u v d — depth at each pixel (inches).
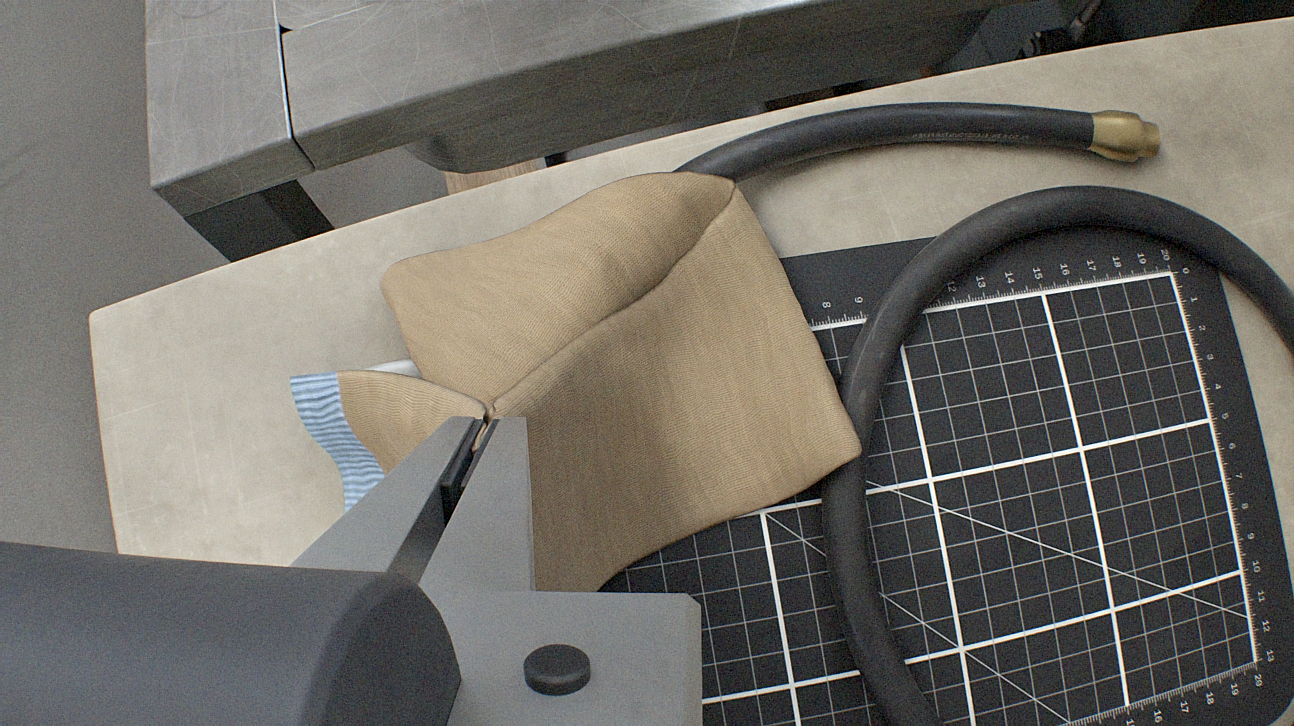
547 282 10.04
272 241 15.66
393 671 2.54
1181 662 10.14
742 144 11.17
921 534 10.61
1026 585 10.44
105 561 2.54
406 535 6.01
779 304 10.67
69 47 53.70
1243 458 10.74
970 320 11.22
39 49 53.81
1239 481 10.67
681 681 3.33
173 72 13.31
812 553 10.58
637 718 3.14
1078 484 10.71
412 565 6.12
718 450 10.75
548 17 13.36
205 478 10.97
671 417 10.65
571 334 9.80
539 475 8.81
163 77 13.30
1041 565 10.49
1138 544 10.51
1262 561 10.41
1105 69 12.24
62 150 51.72
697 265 10.70
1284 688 9.99
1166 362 11.06
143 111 52.17
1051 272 11.37
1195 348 11.10
